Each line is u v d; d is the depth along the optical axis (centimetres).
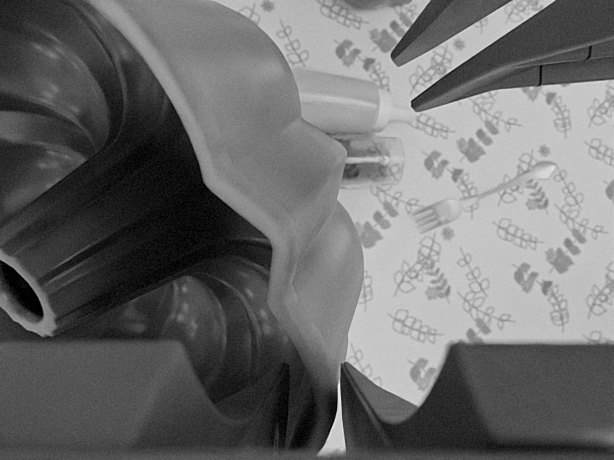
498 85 14.8
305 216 10.8
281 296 9.8
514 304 49.3
